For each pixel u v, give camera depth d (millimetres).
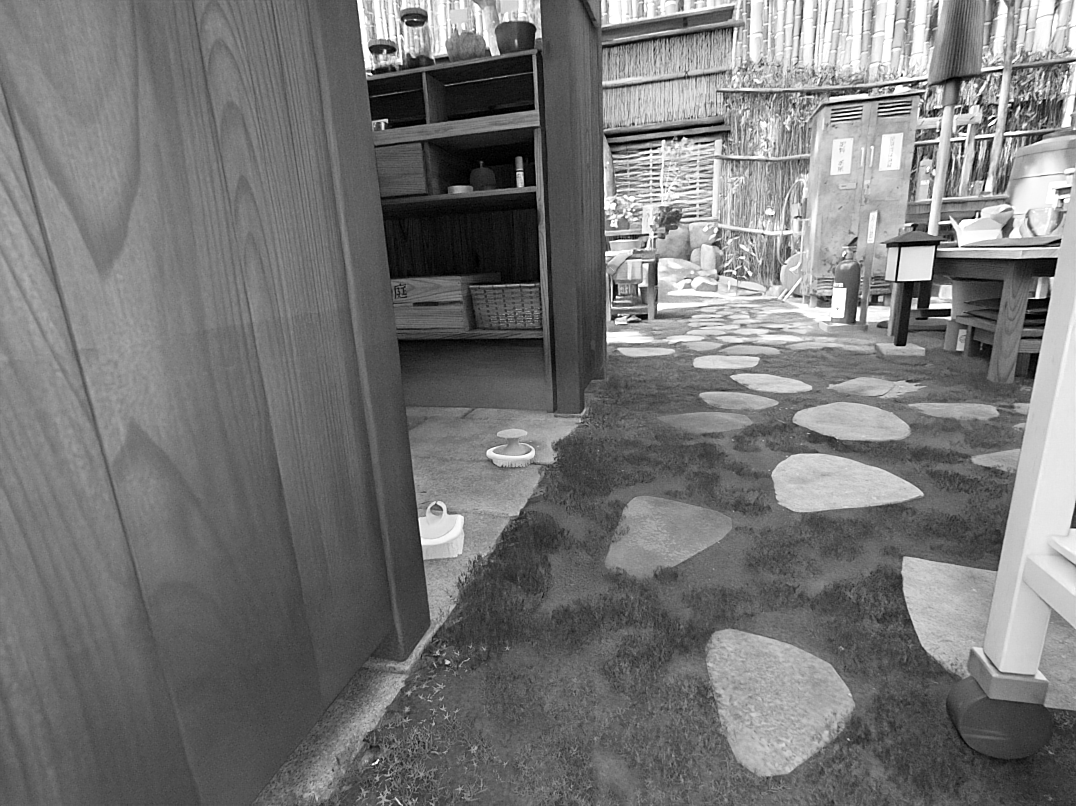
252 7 394
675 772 482
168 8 332
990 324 1854
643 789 468
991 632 457
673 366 2221
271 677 427
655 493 1047
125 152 309
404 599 614
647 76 5872
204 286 360
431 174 1546
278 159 421
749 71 5442
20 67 260
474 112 1669
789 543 844
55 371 277
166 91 332
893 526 879
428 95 1563
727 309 4282
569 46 1333
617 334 3210
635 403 1693
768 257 5651
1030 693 440
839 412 1486
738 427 1410
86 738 295
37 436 270
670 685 578
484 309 1658
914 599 688
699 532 891
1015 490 428
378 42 1579
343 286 504
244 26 388
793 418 1447
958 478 1046
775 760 487
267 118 410
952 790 450
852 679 575
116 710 311
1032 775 459
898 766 477
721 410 1572
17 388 261
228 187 378
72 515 286
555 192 1426
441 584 785
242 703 399
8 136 256
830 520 908
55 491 279
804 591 722
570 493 1066
